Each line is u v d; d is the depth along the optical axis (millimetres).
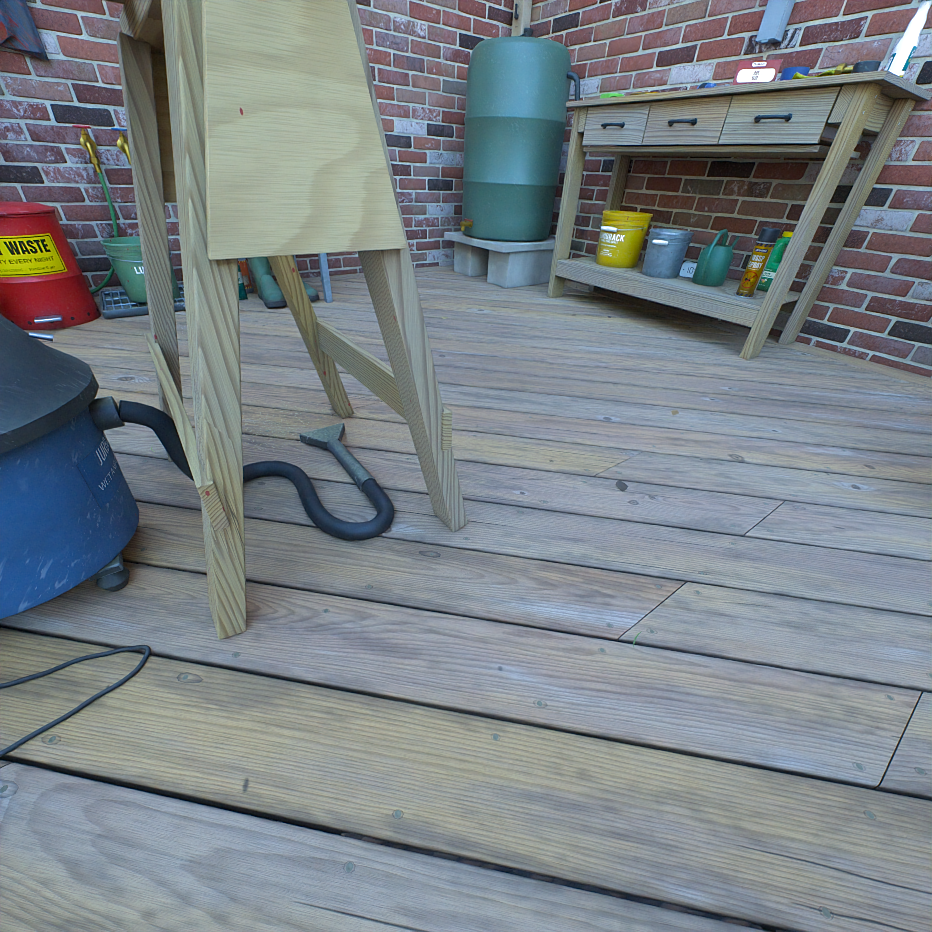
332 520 787
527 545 803
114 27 1696
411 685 577
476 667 602
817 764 519
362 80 372
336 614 663
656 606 703
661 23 1961
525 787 487
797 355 1769
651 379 1491
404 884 417
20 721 522
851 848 454
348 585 709
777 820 471
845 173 1636
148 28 569
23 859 420
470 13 2394
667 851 446
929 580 773
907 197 1529
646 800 482
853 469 1067
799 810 480
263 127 349
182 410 616
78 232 1917
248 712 541
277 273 926
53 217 1583
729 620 684
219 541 531
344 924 393
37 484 527
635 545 816
